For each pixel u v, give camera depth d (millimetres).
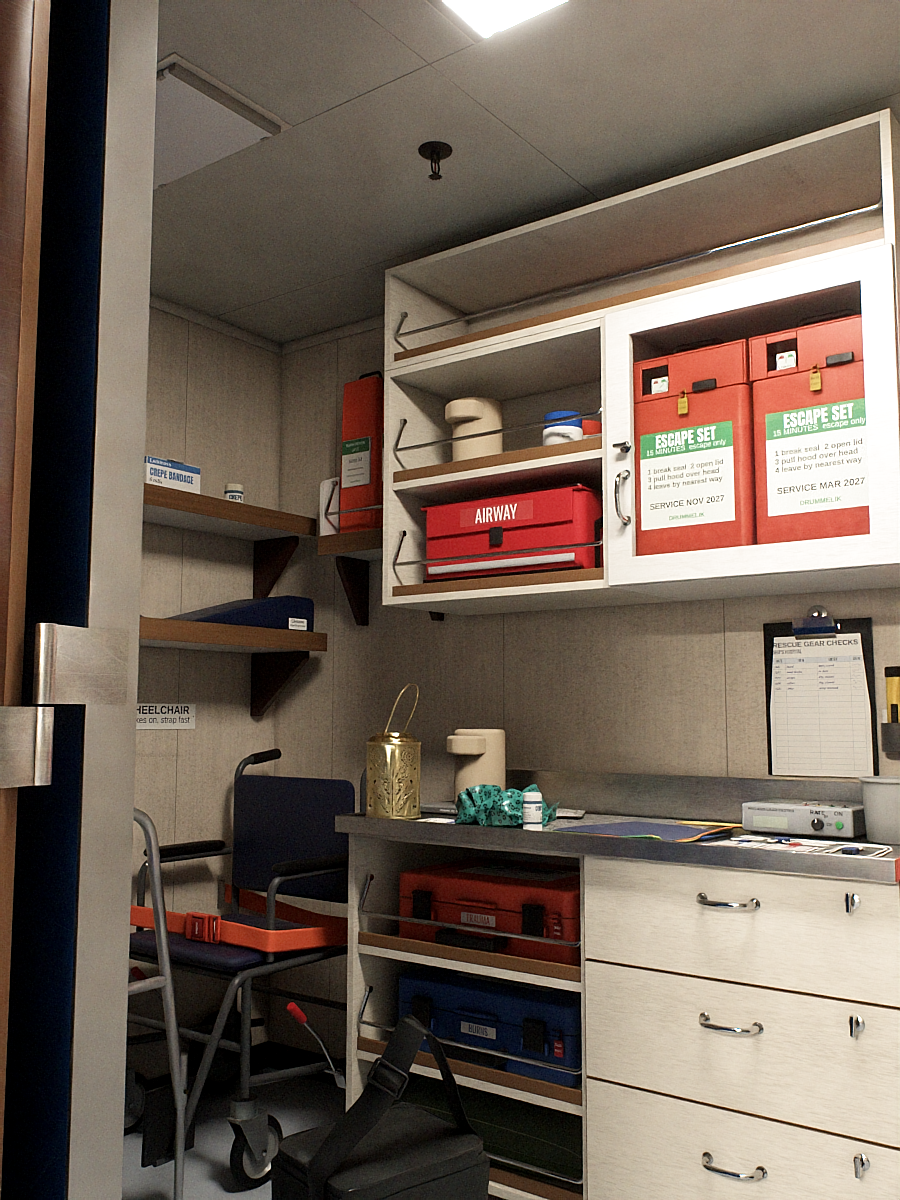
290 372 3340
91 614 706
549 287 2724
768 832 2132
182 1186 2140
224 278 2863
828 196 2242
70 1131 672
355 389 3015
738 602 2404
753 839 2028
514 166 2273
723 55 1889
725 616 2420
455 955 2249
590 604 2552
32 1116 704
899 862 1704
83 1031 683
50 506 750
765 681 2336
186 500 2751
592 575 2254
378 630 3036
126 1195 2308
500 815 2216
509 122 2104
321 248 2677
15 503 650
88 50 763
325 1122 2723
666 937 1935
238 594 3169
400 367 2607
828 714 2249
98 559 713
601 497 2386
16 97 664
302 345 3309
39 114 689
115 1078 697
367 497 2950
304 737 3176
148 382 2949
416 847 2601
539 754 2684
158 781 2898
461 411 2590
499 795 2249
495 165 2270
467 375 2608
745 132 2138
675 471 2173
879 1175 1689
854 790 2197
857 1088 1719
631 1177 1938
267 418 3307
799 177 2163
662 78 1958
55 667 668
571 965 2158
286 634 2942
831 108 2053
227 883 3071
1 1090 634
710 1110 1860
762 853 1814
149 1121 2149
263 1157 2359
